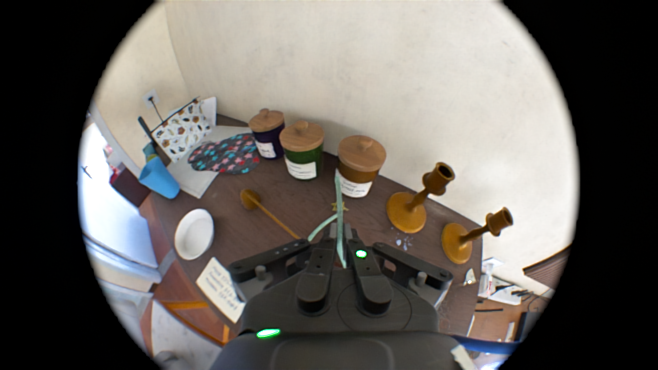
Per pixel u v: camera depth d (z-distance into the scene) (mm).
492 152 138
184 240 190
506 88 75
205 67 317
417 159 233
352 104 226
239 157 320
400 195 264
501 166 137
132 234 538
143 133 376
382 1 86
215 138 384
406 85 160
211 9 135
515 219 155
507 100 82
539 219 103
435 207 258
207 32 198
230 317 133
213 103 414
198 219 220
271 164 317
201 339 155
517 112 79
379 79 173
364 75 179
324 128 298
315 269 63
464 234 205
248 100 350
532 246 132
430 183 170
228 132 401
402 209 240
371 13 105
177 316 182
